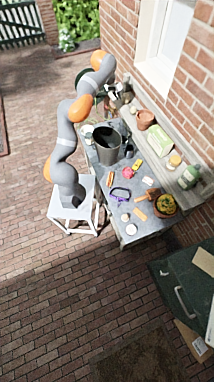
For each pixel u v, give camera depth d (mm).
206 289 926
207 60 747
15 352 1575
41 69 3925
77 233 2087
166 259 1024
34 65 4023
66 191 1235
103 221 2150
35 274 1882
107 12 1442
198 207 1172
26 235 2095
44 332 1639
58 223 1602
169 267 1082
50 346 1588
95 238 2052
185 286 936
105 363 1511
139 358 1520
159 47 1257
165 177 1076
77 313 1702
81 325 1656
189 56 829
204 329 846
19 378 1492
